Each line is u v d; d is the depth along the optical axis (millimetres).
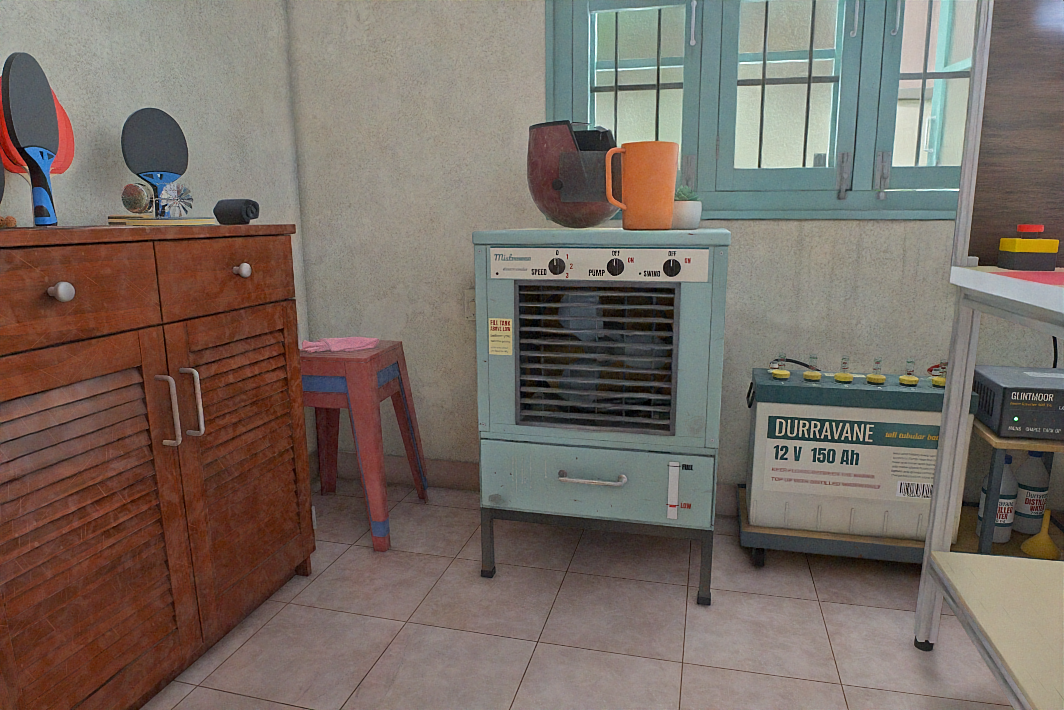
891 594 1602
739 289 1919
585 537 1914
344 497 2198
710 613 1537
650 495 1541
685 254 1424
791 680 1306
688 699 1259
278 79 2063
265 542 1504
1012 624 1089
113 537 1102
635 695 1271
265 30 1989
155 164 1490
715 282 1420
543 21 1904
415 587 1656
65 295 961
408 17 1995
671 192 1495
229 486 1382
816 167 1812
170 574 1223
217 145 1821
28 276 936
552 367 1542
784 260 1874
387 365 1915
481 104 1994
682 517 1533
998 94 1199
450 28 1972
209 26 1765
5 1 1238
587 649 1411
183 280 1225
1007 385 1528
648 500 1545
